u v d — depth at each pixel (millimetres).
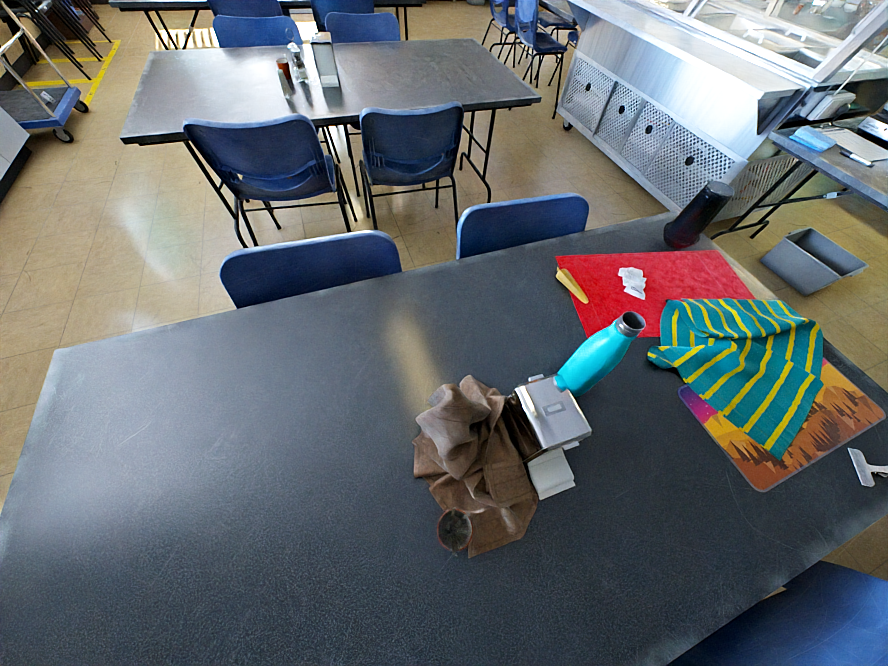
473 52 1772
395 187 2264
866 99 1555
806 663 470
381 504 534
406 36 2690
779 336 786
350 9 2154
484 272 846
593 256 904
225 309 1604
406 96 1407
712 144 1776
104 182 2090
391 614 459
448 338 724
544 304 798
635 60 2046
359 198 2168
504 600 476
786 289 1945
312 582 473
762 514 563
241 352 672
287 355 675
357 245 787
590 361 545
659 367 704
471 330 740
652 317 794
